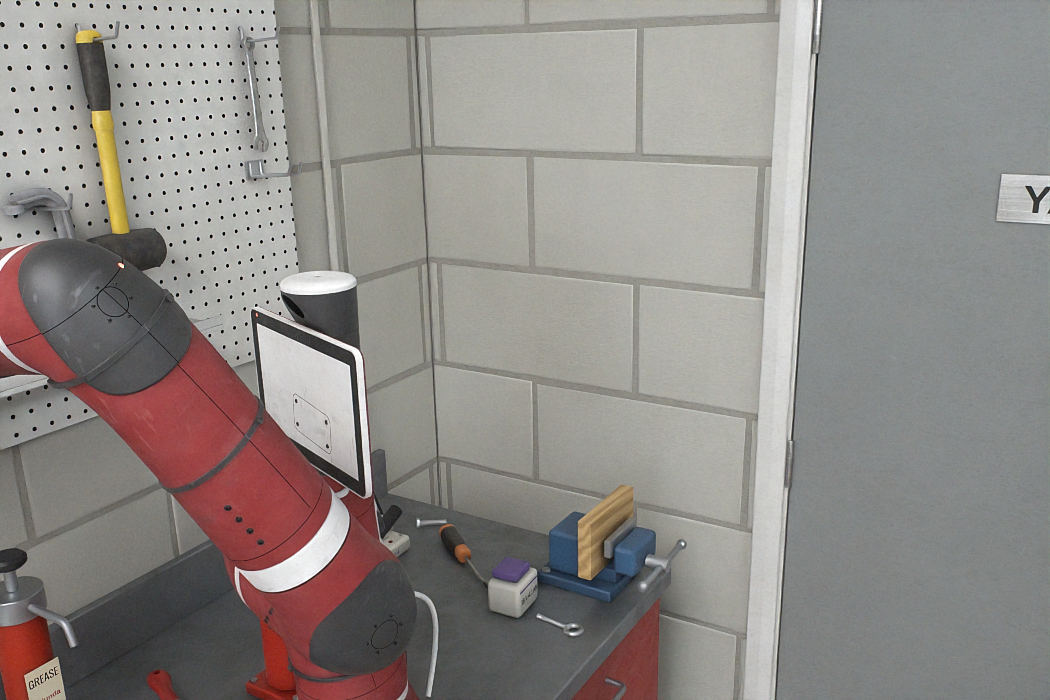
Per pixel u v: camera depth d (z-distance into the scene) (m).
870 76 1.481
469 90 1.858
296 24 1.616
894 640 1.703
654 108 1.674
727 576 1.843
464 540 1.783
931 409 1.565
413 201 1.950
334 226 1.747
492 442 2.056
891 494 1.637
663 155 1.689
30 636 1.174
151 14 1.347
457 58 1.854
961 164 1.448
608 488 1.934
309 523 0.825
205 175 1.464
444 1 1.834
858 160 1.523
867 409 1.620
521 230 1.881
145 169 1.372
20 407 1.259
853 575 1.711
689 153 1.662
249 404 0.793
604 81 1.709
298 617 0.866
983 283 1.475
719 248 1.680
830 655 1.776
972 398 1.528
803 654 1.804
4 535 1.291
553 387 1.939
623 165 1.733
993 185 1.433
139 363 0.715
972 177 1.445
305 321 1.050
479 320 1.990
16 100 1.200
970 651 1.637
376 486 1.937
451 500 2.164
